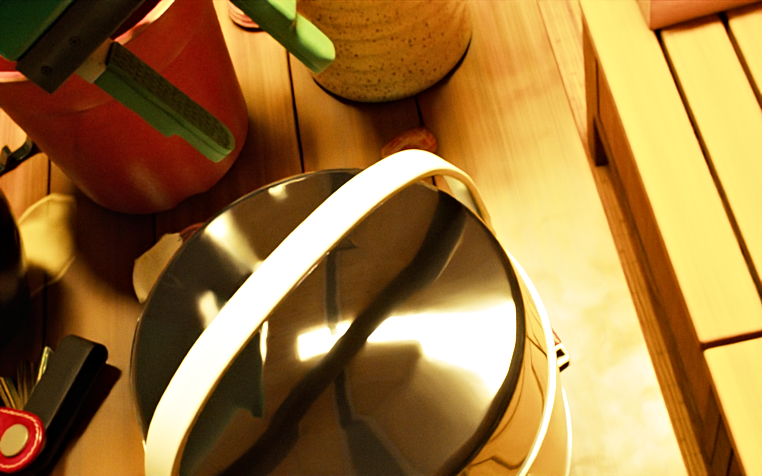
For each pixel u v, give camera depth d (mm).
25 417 584
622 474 529
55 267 664
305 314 411
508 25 699
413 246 423
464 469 375
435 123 667
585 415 549
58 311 647
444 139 659
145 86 498
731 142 973
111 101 564
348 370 396
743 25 1041
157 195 652
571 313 581
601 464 534
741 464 826
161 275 439
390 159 399
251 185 669
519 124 655
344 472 379
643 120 1004
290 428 391
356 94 677
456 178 419
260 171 674
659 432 537
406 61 652
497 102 667
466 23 679
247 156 682
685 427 1282
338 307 410
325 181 449
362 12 614
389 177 390
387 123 675
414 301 409
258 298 365
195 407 358
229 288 429
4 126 737
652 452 532
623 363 560
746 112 987
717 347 889
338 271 420
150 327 427
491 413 380
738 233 936
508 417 385
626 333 568
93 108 567
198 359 362
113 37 704
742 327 877
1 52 466
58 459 594
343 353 400
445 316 404
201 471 390
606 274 589
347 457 382
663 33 1056
